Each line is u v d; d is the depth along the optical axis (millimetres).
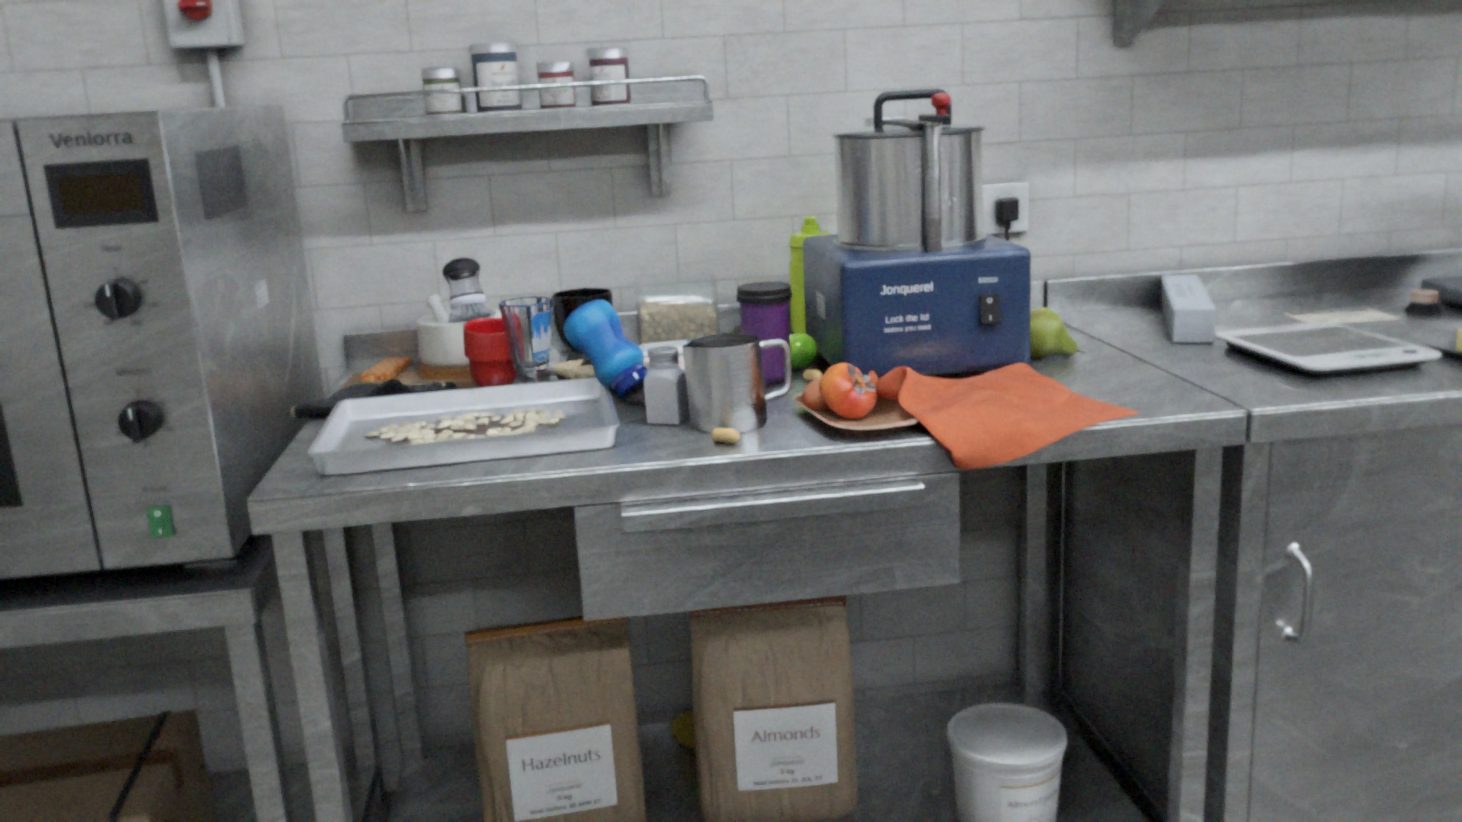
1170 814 1724
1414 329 1900
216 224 1505
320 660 1484
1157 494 1830
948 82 2068
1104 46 2086
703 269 2095
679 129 2032
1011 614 2331
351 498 1407
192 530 1450
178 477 1432
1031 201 2137
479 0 1944
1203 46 2107
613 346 1658
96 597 1448
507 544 2172
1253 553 1607
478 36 1957
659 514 1428
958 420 1491
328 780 1524
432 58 1957
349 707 2132
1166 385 1655
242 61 1923
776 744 1879
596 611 1485
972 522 2274
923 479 1496
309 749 1510
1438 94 2182
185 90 1923
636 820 1908
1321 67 2143
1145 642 1914
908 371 1545
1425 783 1738
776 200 2081
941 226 1680
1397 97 2173
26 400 1389
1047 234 2155
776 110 2044
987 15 2049
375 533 2061
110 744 1841
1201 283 2077
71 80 1899
